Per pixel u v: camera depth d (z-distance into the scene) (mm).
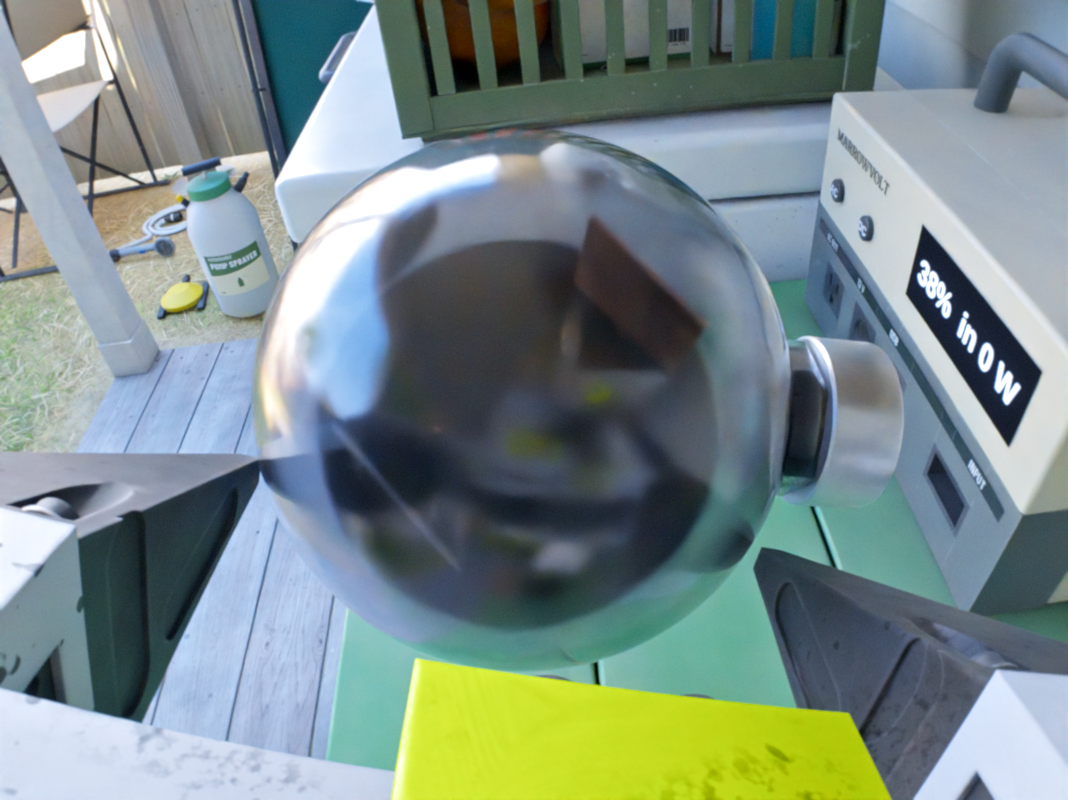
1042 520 309
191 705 1157
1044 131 408
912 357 402
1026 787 64
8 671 53
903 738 86
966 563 358
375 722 359
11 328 2098
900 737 87
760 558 137
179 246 2351
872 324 452
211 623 1275
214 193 1769
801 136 582
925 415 393
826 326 534
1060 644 95
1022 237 324
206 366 1837
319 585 1320
